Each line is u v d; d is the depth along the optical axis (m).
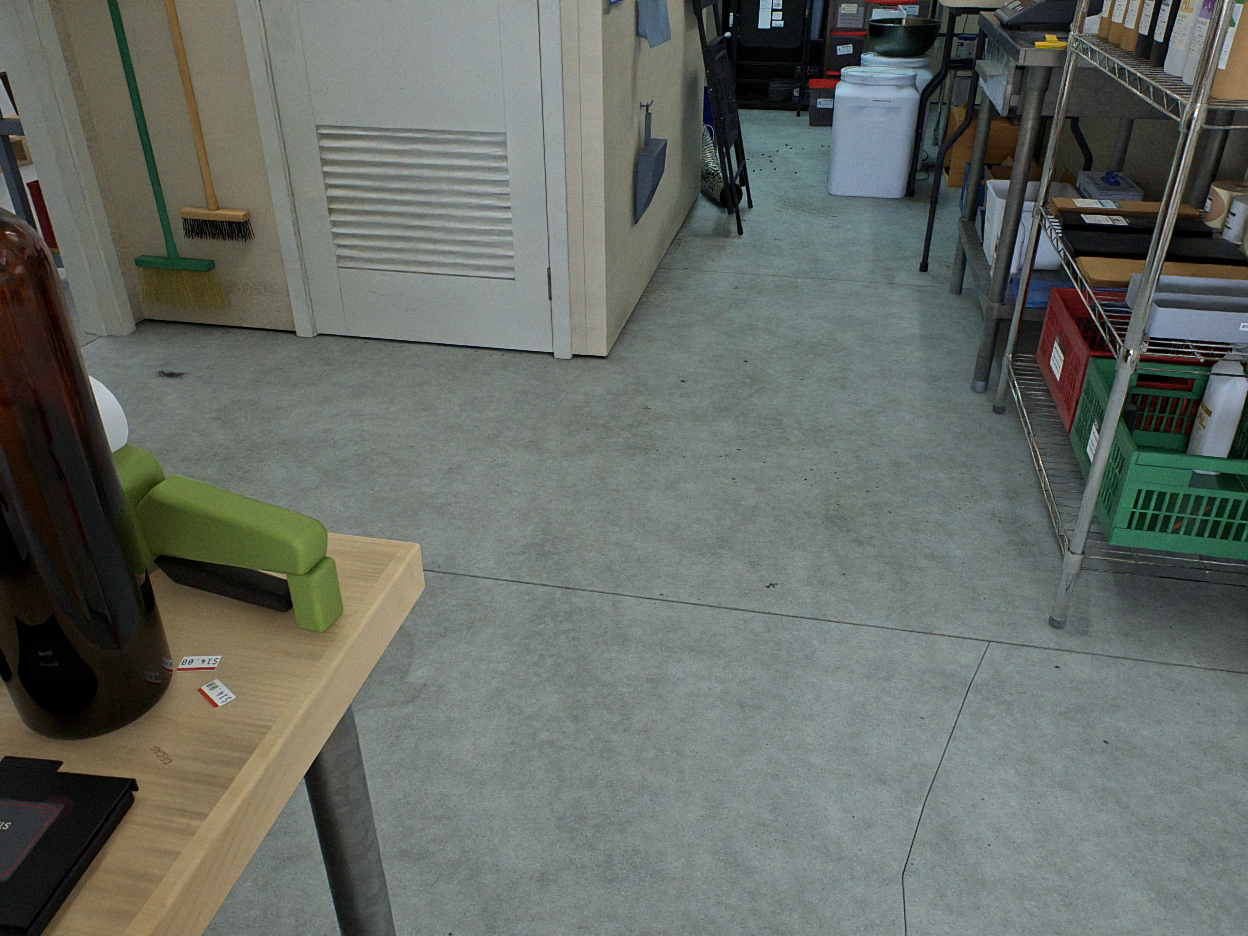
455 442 2.366
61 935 0.404
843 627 1.760
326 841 0.706
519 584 1.871
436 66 2.489
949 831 1.372
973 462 2.284
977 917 1.255
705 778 1.455
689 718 1.562
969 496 2.152
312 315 2.916
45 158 2.692
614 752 1.499
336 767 0.670
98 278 2.863
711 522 2.060
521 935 1.232
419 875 1.309
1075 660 1.684
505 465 2.269
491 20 2.408
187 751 0.493
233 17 2.529
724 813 1.399
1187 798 1.423
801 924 1.246
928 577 1.892
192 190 2.794
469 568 1.916
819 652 1.701
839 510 2.102
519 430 2.421
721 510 2.101
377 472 2.241
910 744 1.514
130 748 0.494
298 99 2.603
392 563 0.634
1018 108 2.410
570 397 2.584
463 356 2.819
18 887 0.408
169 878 0.428
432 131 2.588
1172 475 1.616
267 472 2.240
